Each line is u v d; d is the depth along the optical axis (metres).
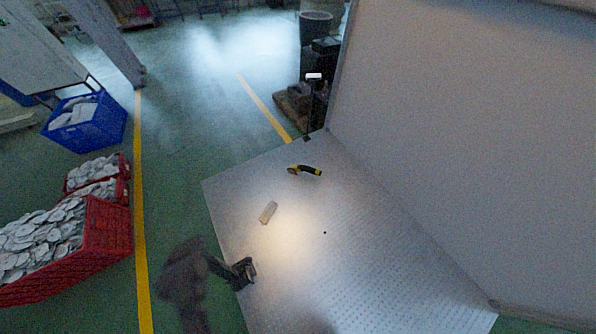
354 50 0.827
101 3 5.153
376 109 0.875
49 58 2.144
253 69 3.566
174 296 0.283
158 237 1.532
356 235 0.902
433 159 0.718
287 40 4.722
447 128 0.617
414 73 0.635
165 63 3.701
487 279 0.711
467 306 0.718
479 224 0.653
